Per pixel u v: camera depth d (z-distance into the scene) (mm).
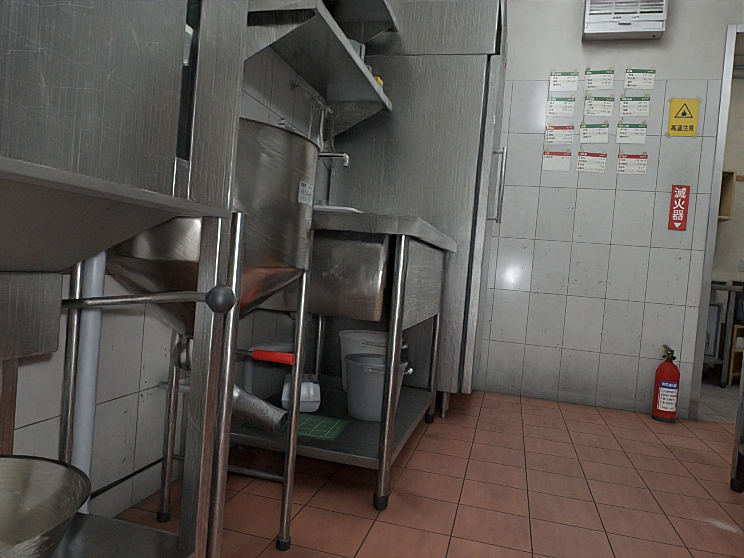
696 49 2801
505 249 3058
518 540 1358
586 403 2951
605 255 2922
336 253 1504
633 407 2889
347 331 2336
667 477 1909
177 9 613
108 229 650
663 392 2715
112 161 537
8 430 865
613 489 1754
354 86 2198
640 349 2879
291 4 1498
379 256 1472
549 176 2994
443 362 2403
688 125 2812
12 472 738
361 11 2296
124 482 1330
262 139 928
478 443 2118
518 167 3037
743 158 4229
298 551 1221
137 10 552
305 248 1062
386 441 1452
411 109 2435
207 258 749
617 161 2902
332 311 1509
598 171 2926
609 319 2918
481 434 2241
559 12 2975
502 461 1933
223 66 716
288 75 2029
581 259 2953
